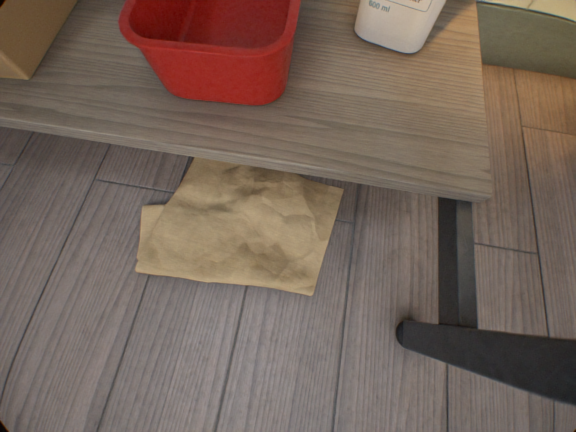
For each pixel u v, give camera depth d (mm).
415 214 450
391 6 306
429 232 440
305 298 404
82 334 383
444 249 315
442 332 277
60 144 485
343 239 434
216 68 268
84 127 309
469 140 310
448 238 310
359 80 337
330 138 308
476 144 308
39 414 350
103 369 369
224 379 367
